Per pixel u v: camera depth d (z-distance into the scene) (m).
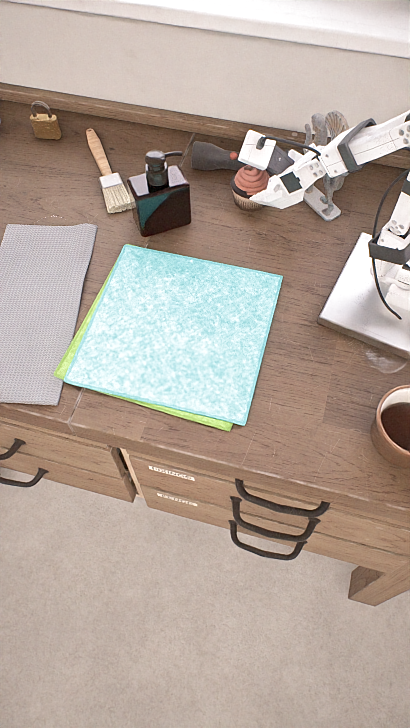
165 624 1.391
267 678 1.329
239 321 0.752
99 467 0.964
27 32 0.911
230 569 1.454
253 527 0.873
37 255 0.818
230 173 0.903
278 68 0.848
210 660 1.350
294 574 1.446
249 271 0.795
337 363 0.723
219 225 0.846
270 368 0.721
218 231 0.840
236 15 0.773
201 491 0.921
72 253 0.817
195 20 0.790
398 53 0.754
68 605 1.416
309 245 0.824
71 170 0.911
